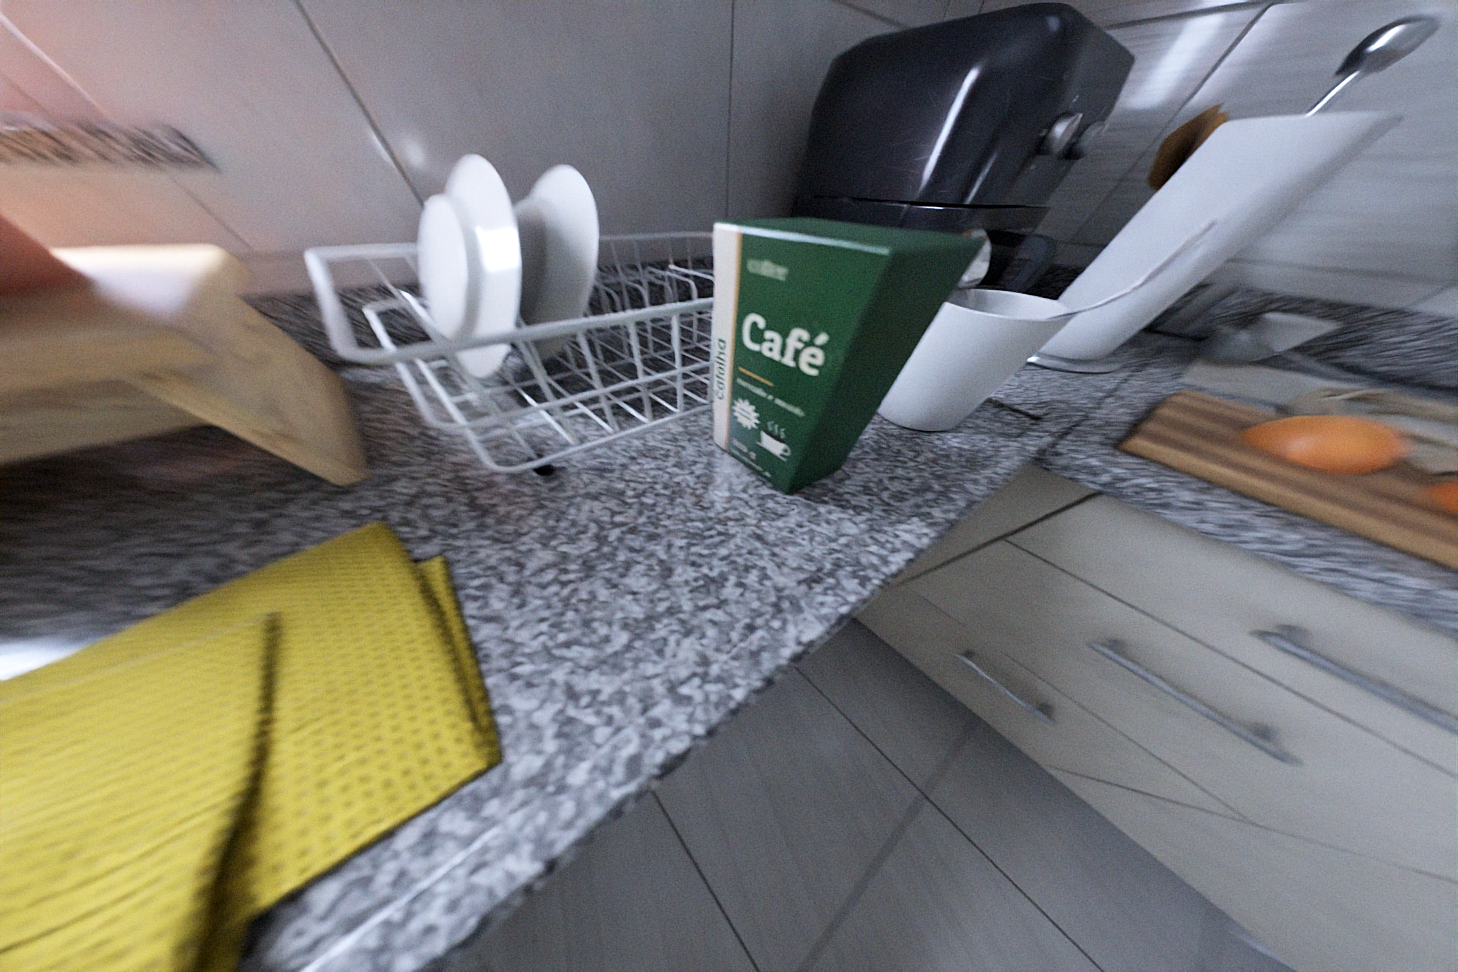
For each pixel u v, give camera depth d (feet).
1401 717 0.829
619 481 0.773
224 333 0.522
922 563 1.793
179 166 0.775
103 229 0.806
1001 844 2.127
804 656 0.501
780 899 1.937
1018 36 0.858
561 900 1.911
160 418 0.702
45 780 0.365
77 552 0.595
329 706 0.427
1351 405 1.164
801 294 0.417
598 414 0.985
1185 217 0.954
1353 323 1.363
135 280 0.565
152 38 0.688
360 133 0.905
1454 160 1.117
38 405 0.606
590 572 0.595
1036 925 1.895
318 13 0.761
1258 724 1.071
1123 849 2.125
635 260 1.554
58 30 0.640
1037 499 1.148
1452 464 0.842
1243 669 1.012
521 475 0.778
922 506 0.741
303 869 0.328
